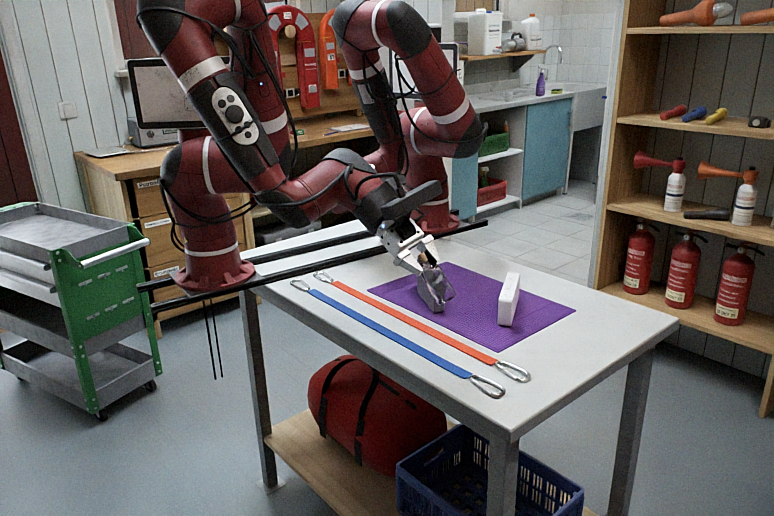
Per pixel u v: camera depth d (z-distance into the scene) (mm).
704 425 2340
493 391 1119
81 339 2310
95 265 2311
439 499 1502
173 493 2089
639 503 1980
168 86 1404
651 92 2642
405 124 1726
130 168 2815
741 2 2317
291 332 3150
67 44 3084
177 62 1034
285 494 2068
